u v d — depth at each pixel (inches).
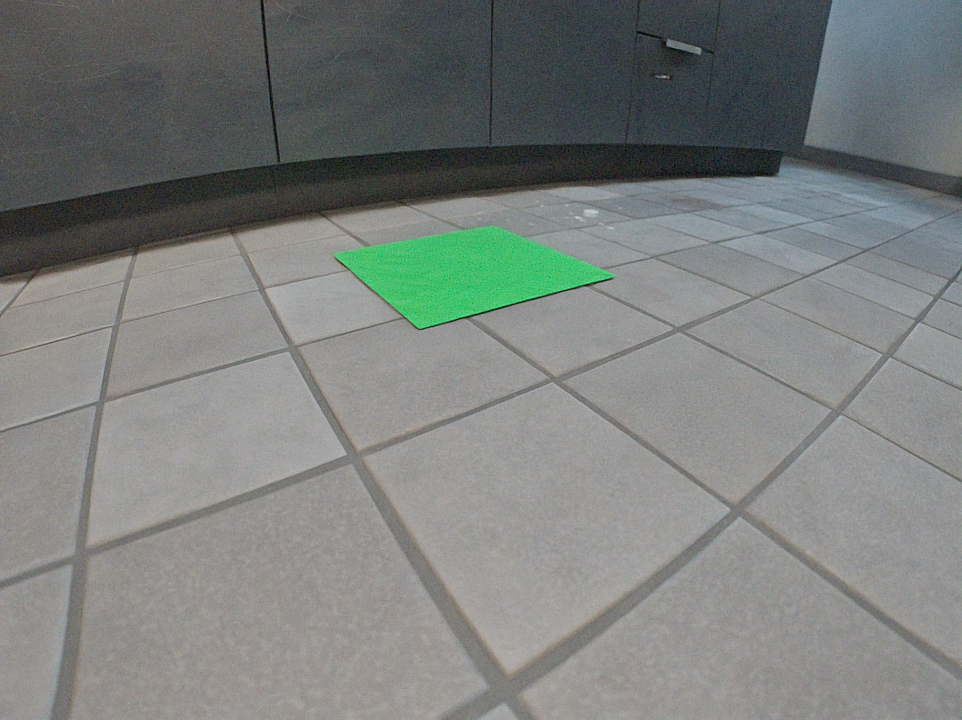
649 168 48.52
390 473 10.00
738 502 9.36
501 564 8.05
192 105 21.58
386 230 26.97
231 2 20.19
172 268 21.78
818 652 6.27
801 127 58.76
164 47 19.48
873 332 16.72
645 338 15.76
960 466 9.84
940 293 21.88
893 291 21.35
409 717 5.72
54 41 16.85
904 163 81.78
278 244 24.69
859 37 80.50
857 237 31.60
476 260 22.07
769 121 53.11
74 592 6.82
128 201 24.01
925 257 28.44
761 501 9.26
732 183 50.24
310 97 24.94
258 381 13.02
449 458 10.46
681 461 10.46
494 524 8.85
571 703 5.93
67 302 18.08
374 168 32.19
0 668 5.61
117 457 9.89
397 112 28.30
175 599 6.97
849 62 83.98
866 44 79.91
